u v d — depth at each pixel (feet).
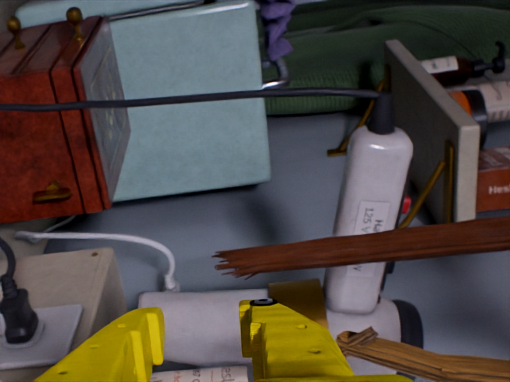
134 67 2.776
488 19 3.669
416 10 3.605
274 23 2.808
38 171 2.164
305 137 3.750
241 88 2.777
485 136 2.622
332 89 1.528
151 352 0.466
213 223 3.065
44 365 1.595
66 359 0.396
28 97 2.041
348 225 1.640
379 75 3.852
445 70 3.222
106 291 1.902
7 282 1.614
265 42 2.950
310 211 3.002
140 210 3.316
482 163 2.459
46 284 1.927
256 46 2.701
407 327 1.751
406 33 3.629
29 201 2.222
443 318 2.212
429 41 3.706
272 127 3.971
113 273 2.014
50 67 2.037
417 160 2.908
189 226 3.081
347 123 3.819
